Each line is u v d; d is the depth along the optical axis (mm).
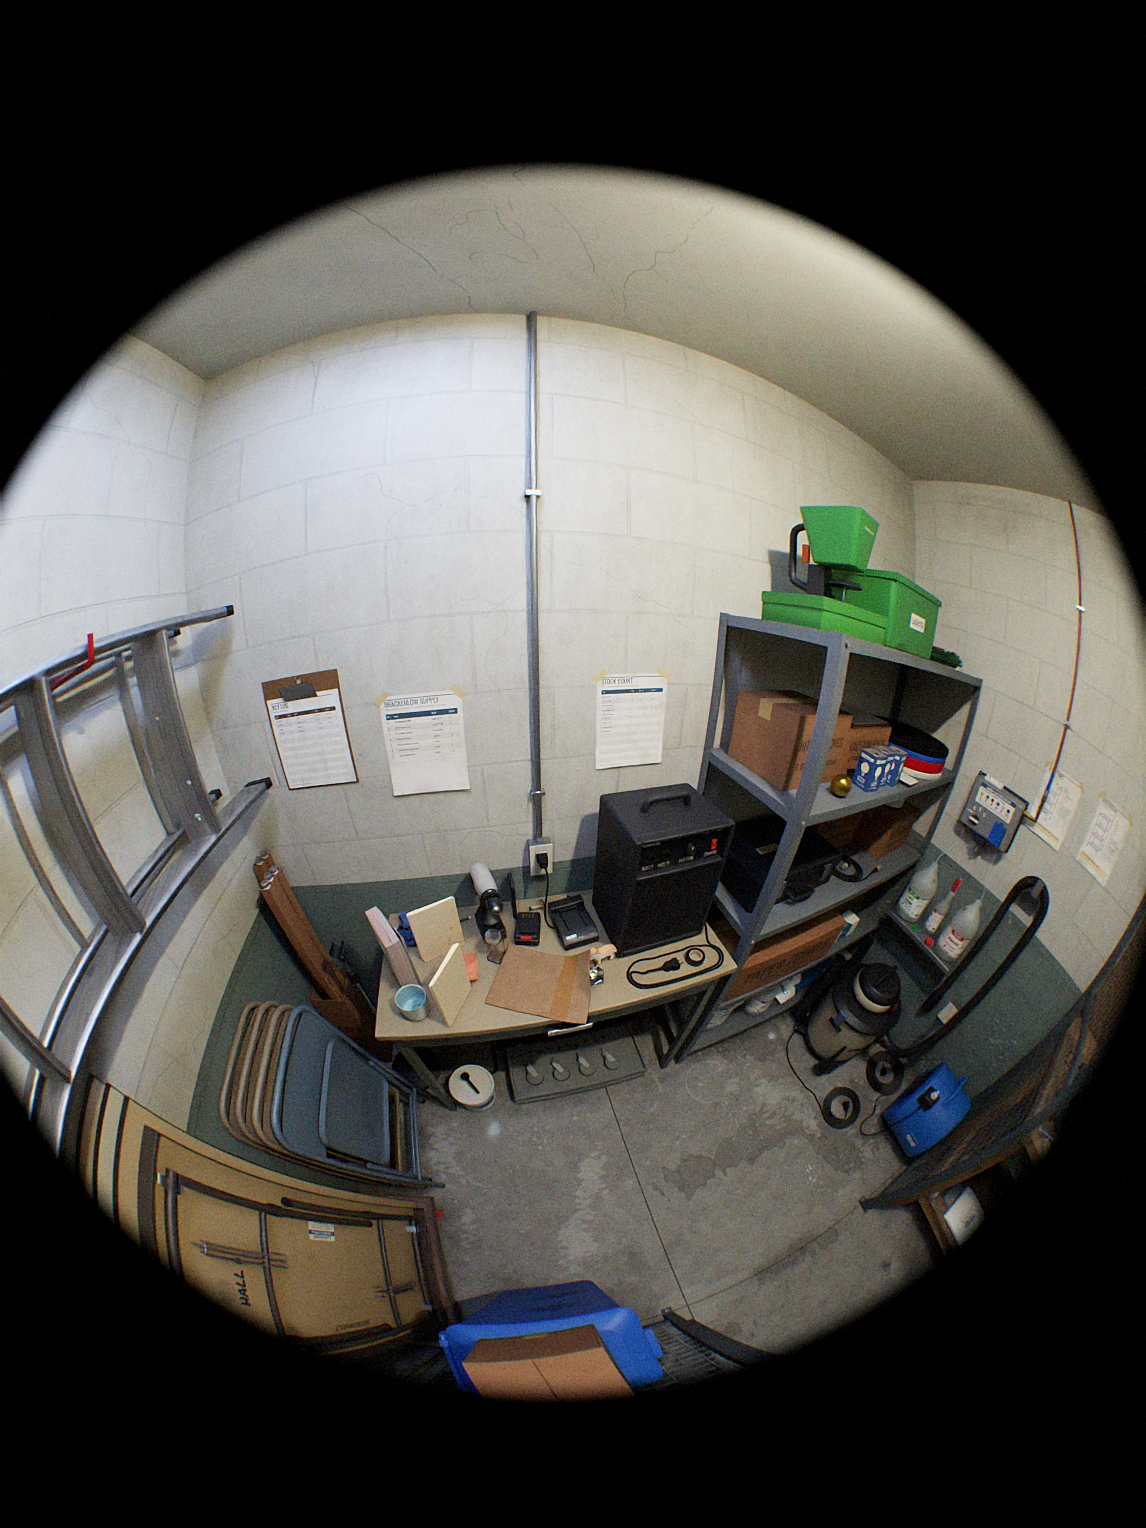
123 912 295
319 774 924
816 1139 869
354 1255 304
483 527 752
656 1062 1431
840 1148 772
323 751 900
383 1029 798
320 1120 581
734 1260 449
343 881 1098
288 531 634
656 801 944
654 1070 1393
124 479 226
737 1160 905
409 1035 794
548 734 1029
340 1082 765
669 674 1020
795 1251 376
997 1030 535
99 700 358
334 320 304
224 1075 502
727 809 1307
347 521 667
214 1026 560
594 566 847
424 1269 435
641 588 894
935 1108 526
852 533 564
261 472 530
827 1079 1132
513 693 957
